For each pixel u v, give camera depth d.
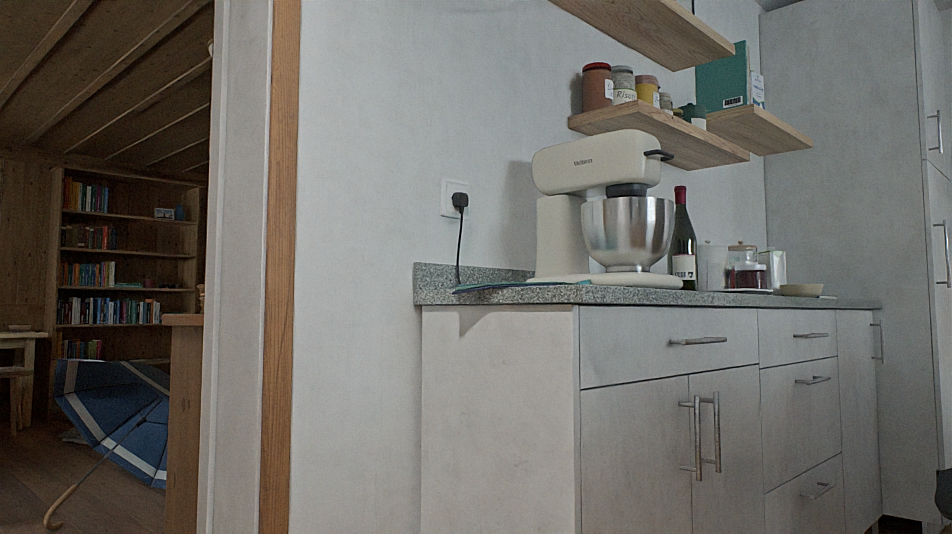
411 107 1.363
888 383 2.469
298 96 1.153
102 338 5.719
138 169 5.999
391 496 1.267
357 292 1.236
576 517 1.038
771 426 1.671
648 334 1.238
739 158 2.109
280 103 1.125
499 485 1.150
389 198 1.306
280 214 1.113
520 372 1.131
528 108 1.654
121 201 5.887
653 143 1.364
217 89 1.238
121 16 3.007
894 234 2.484
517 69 1.630
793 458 1.776
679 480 1.295
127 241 5.913
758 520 1.574
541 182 1.498
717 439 1.340
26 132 4.940
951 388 2.528
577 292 1.044
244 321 1.128
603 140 1.380
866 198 2.559
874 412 2.438
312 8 1.199
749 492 1.544
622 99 1.801
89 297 5.663
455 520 1.222
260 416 1.079
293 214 1.131
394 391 1.287
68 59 3.517
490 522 1.160
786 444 1.743
